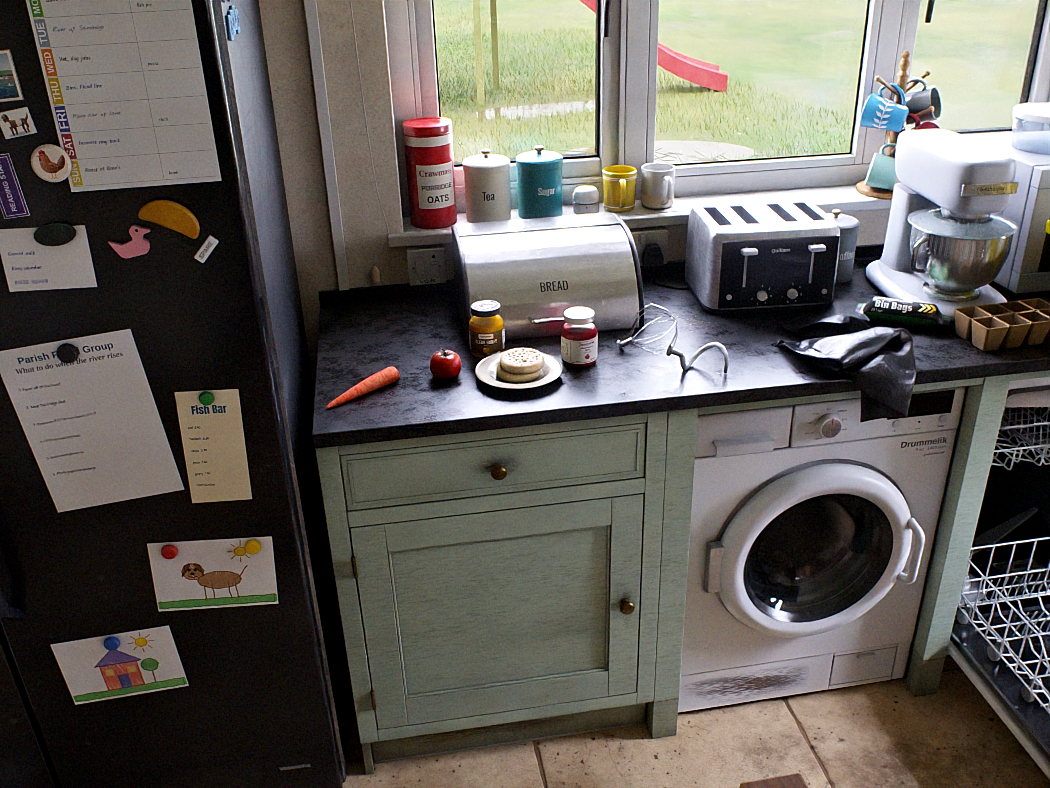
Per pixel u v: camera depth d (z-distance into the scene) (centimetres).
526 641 203.1
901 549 208.2
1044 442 232.4
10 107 129.1
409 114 220.4
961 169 192.0
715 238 204.5
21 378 146.6
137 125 132.8
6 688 172.6
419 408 177.0
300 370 202.7
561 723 221.8
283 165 209.8
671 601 203.6
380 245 221.6
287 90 202.8
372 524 182.4
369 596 190.0
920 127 230.5
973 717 224.5
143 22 127.0
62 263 139.7
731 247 202.8
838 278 225.6
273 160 190.0
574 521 189.9
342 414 175.8
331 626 213.1
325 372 191.7
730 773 212.7
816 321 203.9
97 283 142.0
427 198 218.6
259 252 151.4
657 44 222.5
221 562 167.7
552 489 185.5
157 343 147.8
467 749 220.5
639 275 203.4
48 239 137.2
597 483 186.7
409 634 197.1
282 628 176.5
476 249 203.6
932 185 202.1
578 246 205.4
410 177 218.4
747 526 198.5
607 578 198.3
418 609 194.5
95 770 184.8
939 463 205.0
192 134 134.6
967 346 194.0
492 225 213.7
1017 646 220.0
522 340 202.7
